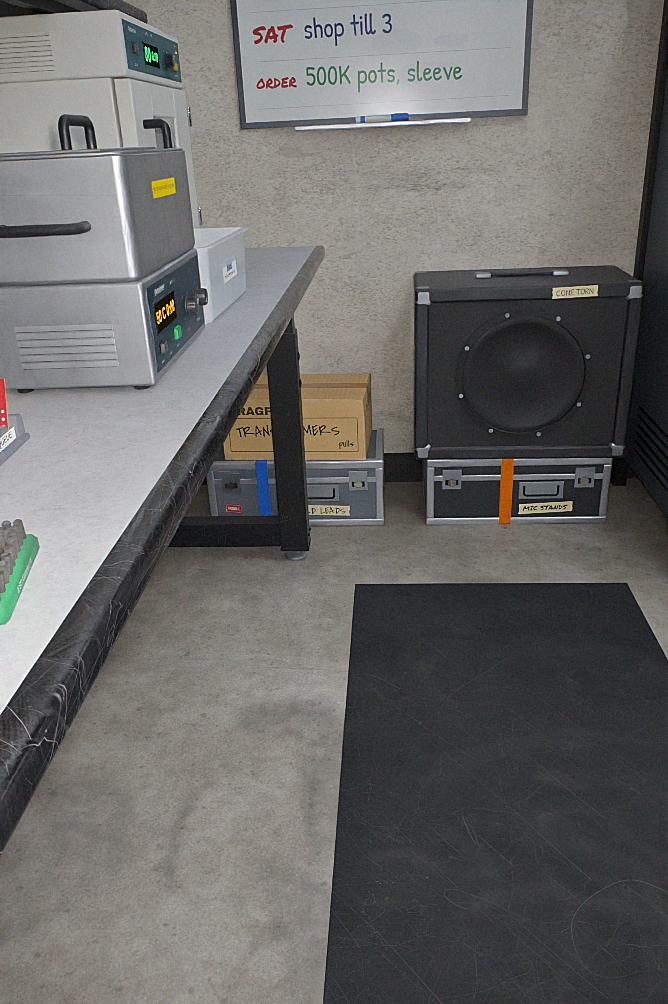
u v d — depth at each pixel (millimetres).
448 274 2165
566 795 1314
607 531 2174
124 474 615
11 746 340
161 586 2009
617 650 1672
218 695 1600
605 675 1597
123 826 1301
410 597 1900
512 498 2206
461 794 1327
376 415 2463
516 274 2074
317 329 2362
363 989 1030
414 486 2511
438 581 1970
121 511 552
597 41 2006
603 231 2194
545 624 1771
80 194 735
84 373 808
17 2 1275
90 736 1505
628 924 1097
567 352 2019
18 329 791
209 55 2077
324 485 2224
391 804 1314
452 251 2243
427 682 1602
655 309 2081
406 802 1316
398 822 1278
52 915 1155
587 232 2198
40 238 753
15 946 1113
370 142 2139
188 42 2068
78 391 834
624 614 1794
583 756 1394
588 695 1543
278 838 1265
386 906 1140
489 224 2206
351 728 1487
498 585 1933
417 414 2114
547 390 2065
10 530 478
